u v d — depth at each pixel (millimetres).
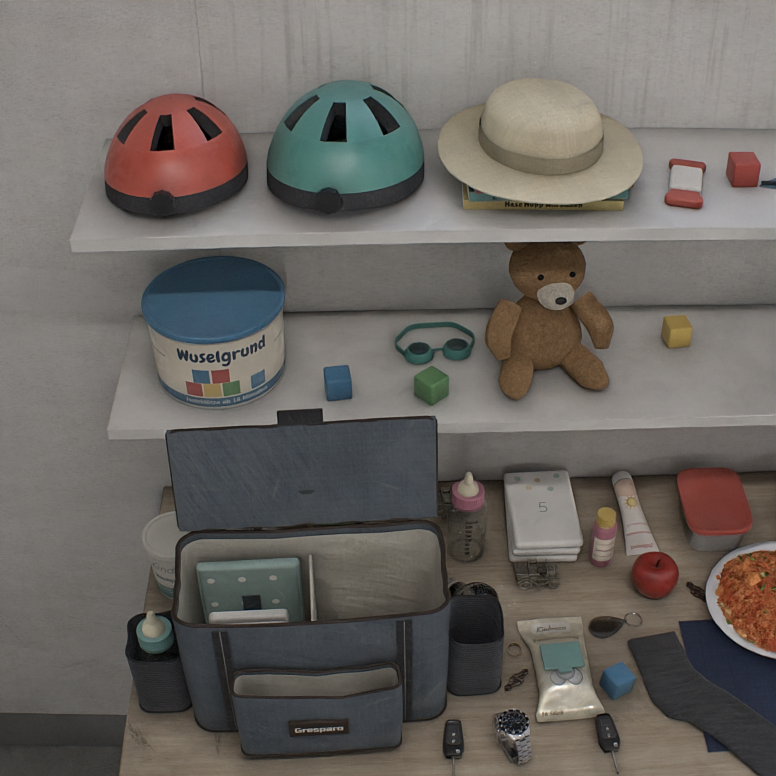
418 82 1677
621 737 1720
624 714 1751
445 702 1764
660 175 1616
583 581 1954
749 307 1914
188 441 1633
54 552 2242
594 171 1522
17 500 2156
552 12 1615
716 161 1648
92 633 2389
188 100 1556
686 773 1668
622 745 1709
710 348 1832
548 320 1733
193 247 1518
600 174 1519
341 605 1832
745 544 2009
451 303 1912
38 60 1636
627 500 2052
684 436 2096
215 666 1631
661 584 1880
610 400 1741
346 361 1814
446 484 2131
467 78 1675
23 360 1960
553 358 1752
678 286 1900
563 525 1985
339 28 1624
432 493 1703
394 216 1537
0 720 2575
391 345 1843
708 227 1517
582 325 1878
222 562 1717
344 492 1692
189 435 1628
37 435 2061
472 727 1739
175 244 1514
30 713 2559
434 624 1614
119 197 1525
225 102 1688
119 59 1641
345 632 1602
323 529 1721
